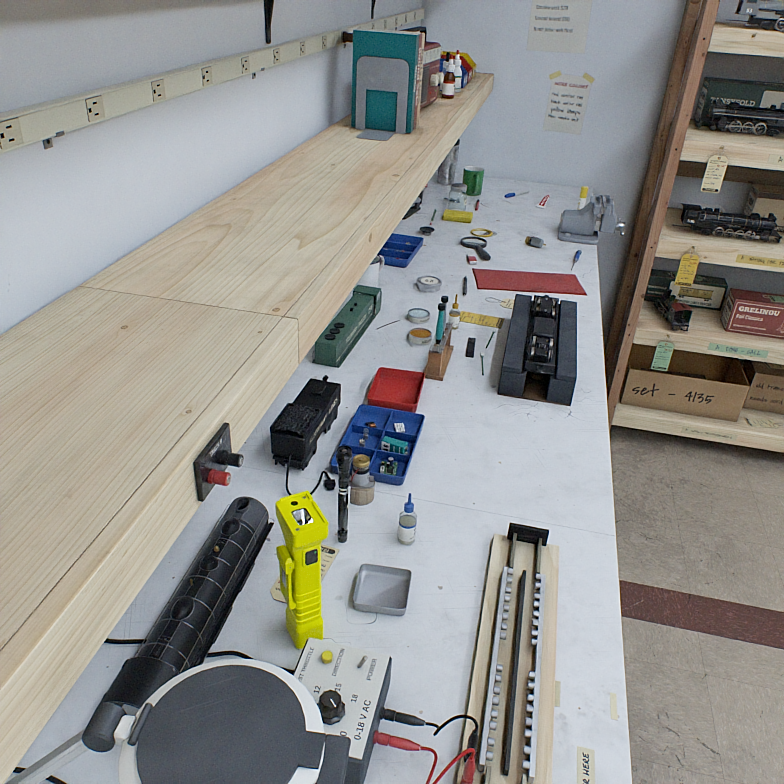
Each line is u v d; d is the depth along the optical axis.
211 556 0.944
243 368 0.720
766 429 2.829
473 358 1.595
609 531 1.127
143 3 0.945
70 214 0.866
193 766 0.443
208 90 1.158
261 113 1.382
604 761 0.799
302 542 0.797
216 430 0.642
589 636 0.947
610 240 2.981
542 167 2.894
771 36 2.134
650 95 2.679
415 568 1.036
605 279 3.069
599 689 0.878
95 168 0.900
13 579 0.469
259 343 0.769
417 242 2.202
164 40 1.008
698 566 2.348
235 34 1.221
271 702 0.484
